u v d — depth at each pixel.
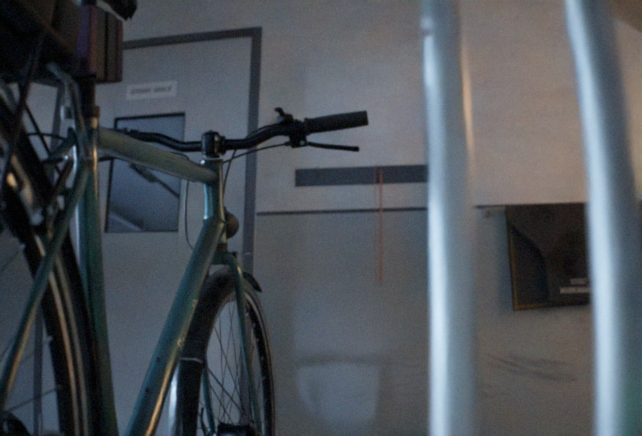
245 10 3.431
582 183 2.983
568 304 2.819
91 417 0.839
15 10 0.616
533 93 3.114
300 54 3.326
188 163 1.233
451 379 0.385
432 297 0.406
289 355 2.991
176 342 1.137
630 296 0.301
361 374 2.928
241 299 1.424
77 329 0.799
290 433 2.908
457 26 0.440
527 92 3.119
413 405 2.864
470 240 0.407
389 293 2.994
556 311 2.869
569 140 3.037
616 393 0.292
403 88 3.209
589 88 0.330
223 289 1.420
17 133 0.586
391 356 2.928
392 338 2.946
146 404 1.021
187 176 1.252
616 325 0.300
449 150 0.417
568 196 2.979
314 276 3.059
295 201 3.153
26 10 0.602
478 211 3.023
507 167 3.050
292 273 3.076
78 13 0.736
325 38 3.328
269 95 3.297
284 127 1.498
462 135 0.421
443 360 0.390
